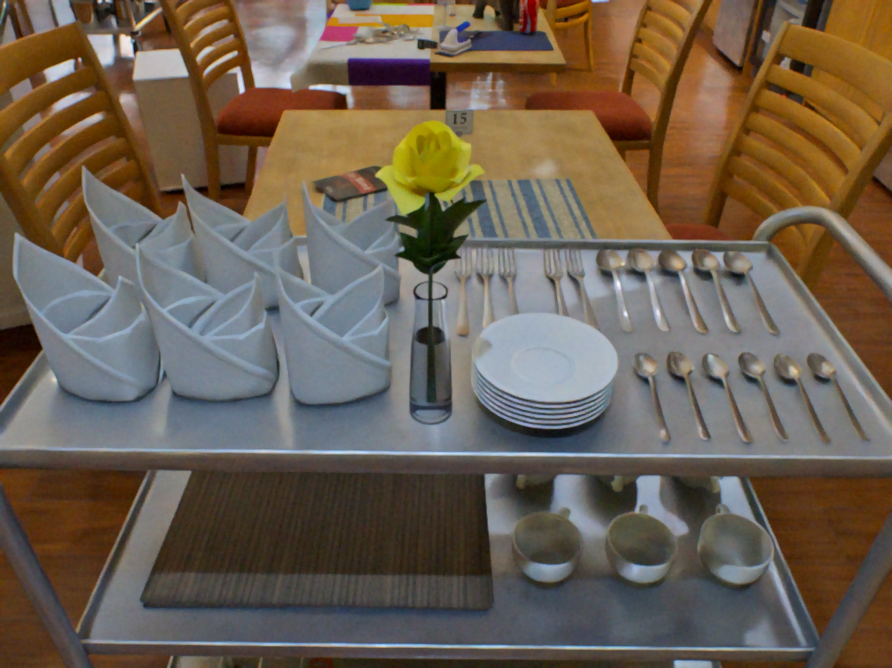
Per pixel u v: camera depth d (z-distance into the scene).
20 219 1.393
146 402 0.765
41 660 1.411
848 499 1.764
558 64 2.238
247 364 0.741
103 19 4.833
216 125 2.557
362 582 0.960
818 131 1.598
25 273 0.728
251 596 0.941
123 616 0.924
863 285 2.566
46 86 1.551
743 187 1.833
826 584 1.569
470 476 1.114
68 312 0.785
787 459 0.686
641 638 0.907
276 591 0.947
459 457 0.686
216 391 0.756
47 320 0.712
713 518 0.986
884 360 2.215
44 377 0.796
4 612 1.494
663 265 0.998
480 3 2.643
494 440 0.725
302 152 1.631
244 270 0.867
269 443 0.718
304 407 0.762
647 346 0.855
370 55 2.279
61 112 1.583
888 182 3.129
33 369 0.783
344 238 0.923
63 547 1.626
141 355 0.753
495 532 1.038
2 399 2.028
